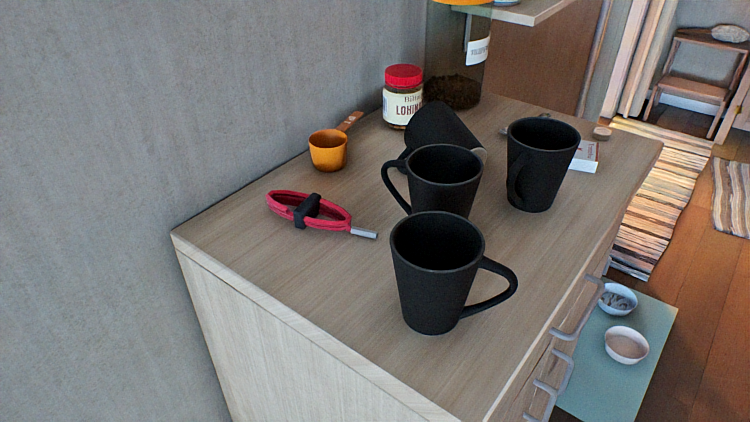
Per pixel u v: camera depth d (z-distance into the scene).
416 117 0.752
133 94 0.559
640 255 1.865
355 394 0.553
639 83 2.599
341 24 0.784
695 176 2.276
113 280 0.628
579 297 0.863
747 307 1.677
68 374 0.626
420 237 0.528
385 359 0.503
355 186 0.742
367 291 0.576
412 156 0.608
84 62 0.506
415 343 0.518
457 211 0.587
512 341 0.519
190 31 0.585
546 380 0.941
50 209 0.533
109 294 0.631
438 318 0.499
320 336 0.536
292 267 0.607
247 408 0.842
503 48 1.302
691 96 2.732
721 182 2.236
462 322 0.539
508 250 0.629
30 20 0.456
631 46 2.506
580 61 1.907
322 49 0.771
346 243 0.641
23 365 0.575
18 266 0.529
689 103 2.804
